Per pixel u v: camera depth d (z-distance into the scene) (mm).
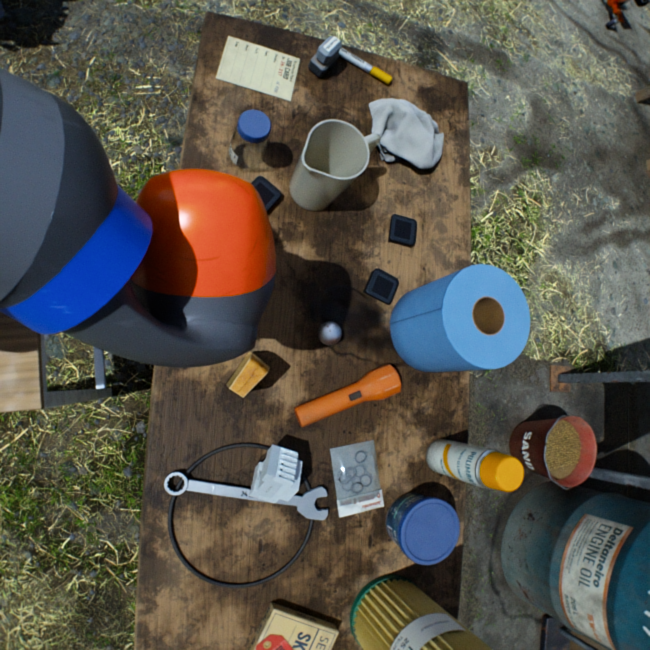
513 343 712
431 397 867
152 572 684
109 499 1420
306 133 857
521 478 667
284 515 758
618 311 2197
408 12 2037
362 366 833
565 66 2325
